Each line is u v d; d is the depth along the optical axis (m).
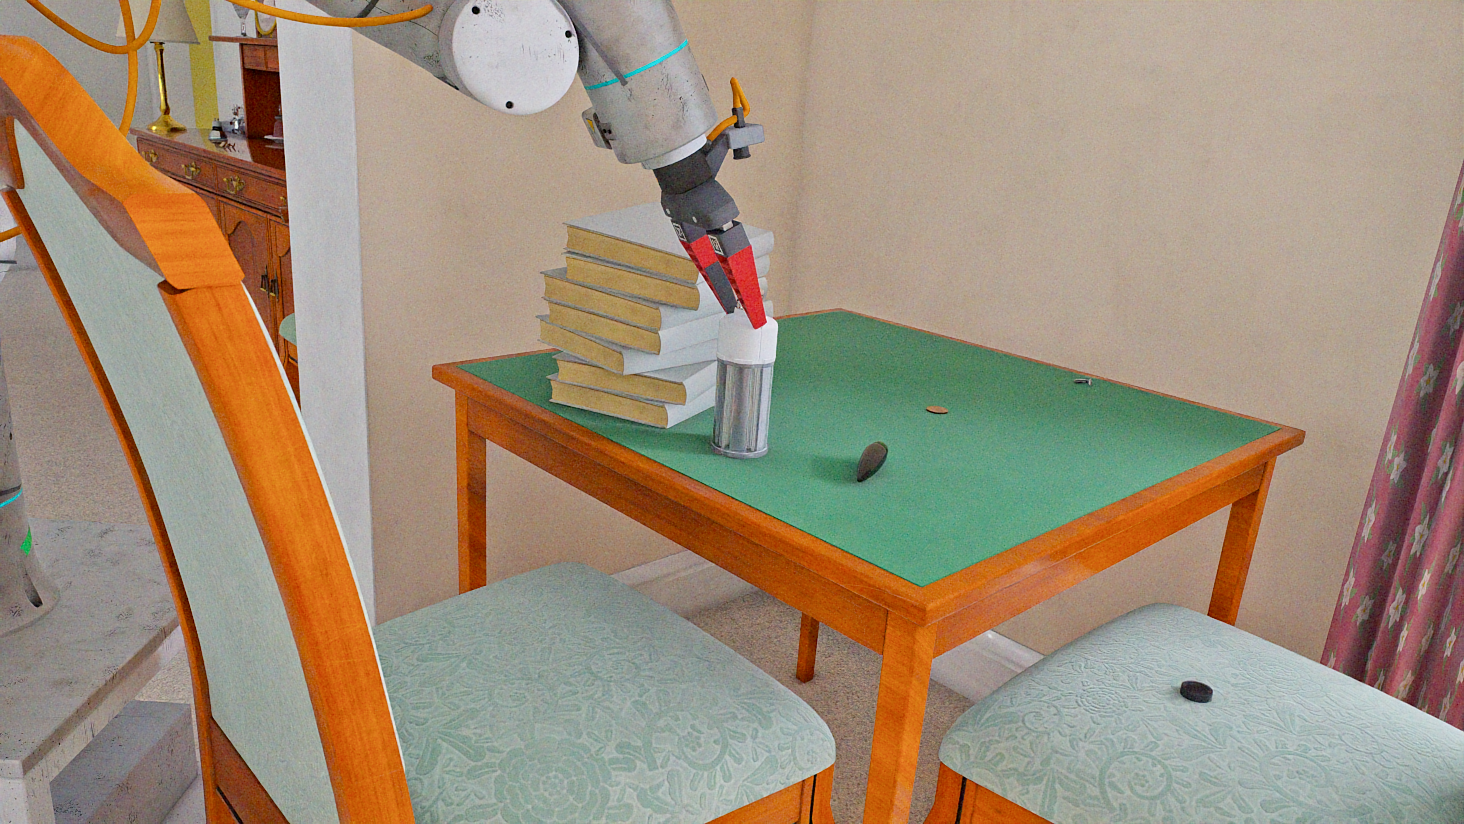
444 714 0.921
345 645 0.651
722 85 1.856
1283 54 1.384
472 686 0.958
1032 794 0.967
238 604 0.775
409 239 1.533
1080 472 1.067
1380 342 1.356
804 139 2.024
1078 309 1.660
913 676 0.820
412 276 1.552
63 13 4.705
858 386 1.318
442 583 1.737
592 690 0.966
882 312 1.953
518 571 1.840
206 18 5.036
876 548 0.857
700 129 0.897
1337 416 1.408
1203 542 1.573
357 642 0.657
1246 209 1.450
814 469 1.023
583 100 1.670
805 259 2.074
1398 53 1.290
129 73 0.852
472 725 0.908
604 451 1.042
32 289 4.481
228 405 0.548
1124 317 1.606
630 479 1.054
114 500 2.503
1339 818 0.874
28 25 4.631
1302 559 1.472
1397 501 1.304
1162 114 1.513
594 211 1.742
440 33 0.899
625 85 0.866
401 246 1.528
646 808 0.887
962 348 1.554
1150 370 1.590
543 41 0.829
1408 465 1.290
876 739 0.857
